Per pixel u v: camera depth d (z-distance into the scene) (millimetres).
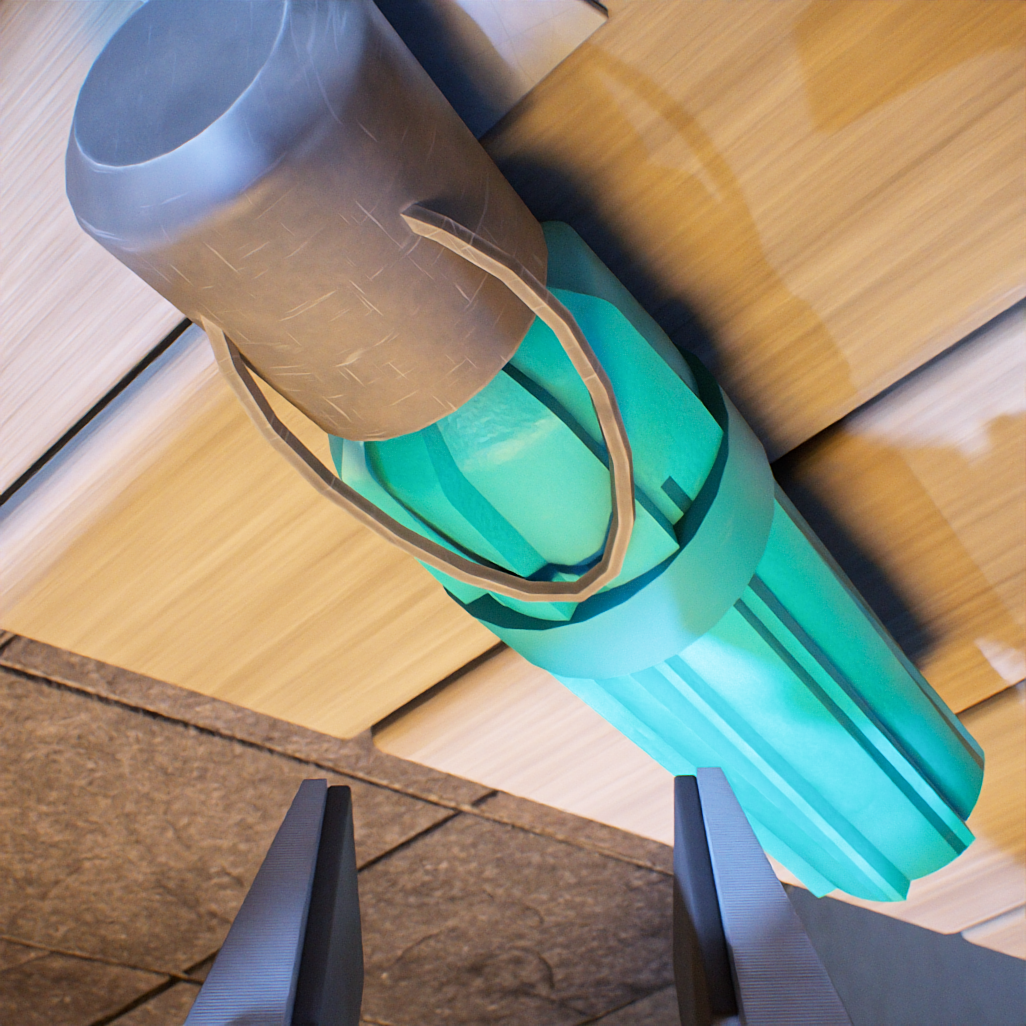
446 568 261
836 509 353
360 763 1596
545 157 272
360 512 253
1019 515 359
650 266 293
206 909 1822
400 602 369
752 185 280
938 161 279
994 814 469
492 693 401
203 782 1603
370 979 2002
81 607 362
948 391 325
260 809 1654
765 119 269
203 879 1765
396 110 220
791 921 140
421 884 1810
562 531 263
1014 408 331
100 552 347
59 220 276
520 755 425
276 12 215
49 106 258
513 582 265
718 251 292
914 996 1164
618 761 431
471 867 1786
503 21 249
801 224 288
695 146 273
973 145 277
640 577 273
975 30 258
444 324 234
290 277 220
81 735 1521
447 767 428
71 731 1514
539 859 1782
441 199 227
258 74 210
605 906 1885
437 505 254
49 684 1454
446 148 229
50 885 1751
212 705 1495
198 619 368
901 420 331
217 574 356
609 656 283
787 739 317
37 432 317
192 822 1665
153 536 344
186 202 212
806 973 134
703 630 284
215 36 219
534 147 271
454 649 385
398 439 253
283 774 1602
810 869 368
